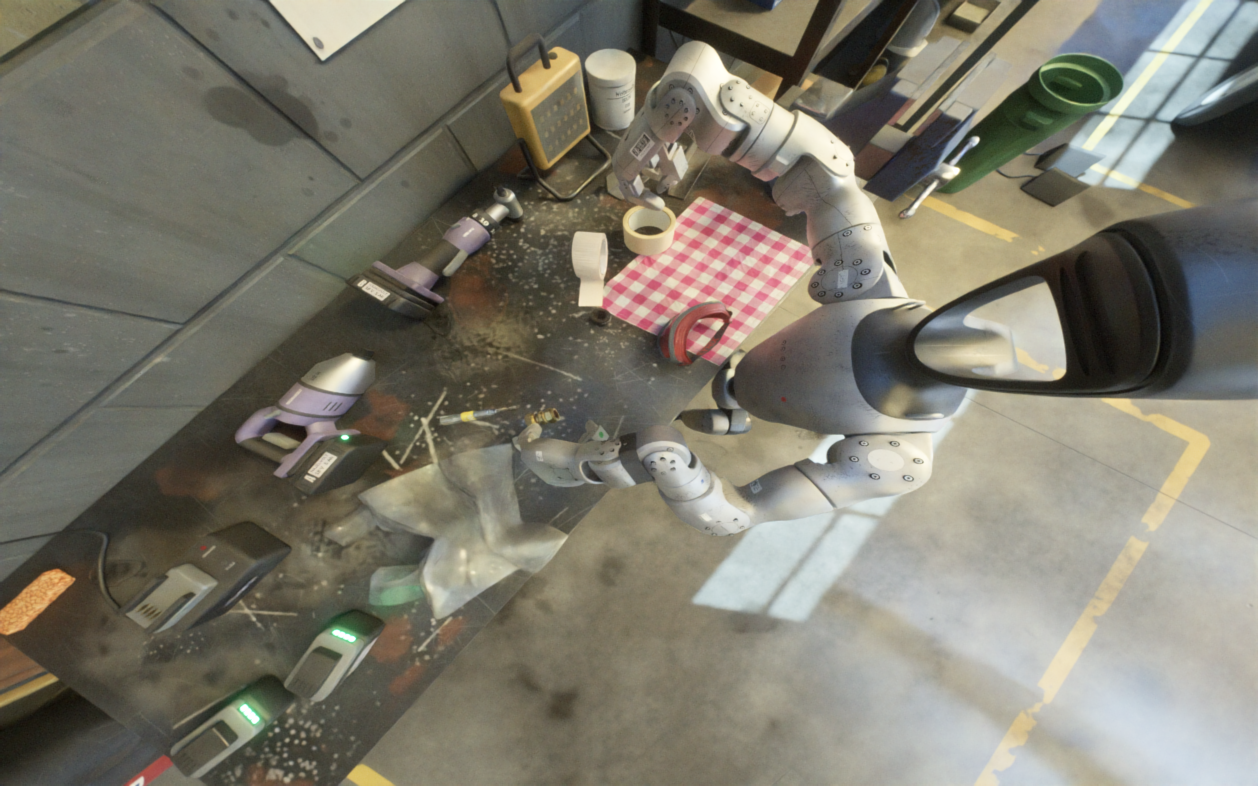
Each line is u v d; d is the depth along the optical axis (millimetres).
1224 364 94
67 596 434
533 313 505
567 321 503
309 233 423
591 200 539
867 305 275
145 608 376
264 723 380
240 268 391
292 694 413
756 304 506
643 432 268
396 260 519
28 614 418
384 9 325
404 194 478
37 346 314
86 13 224
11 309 287
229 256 375
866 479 252
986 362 198
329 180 396
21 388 326
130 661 421
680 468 246
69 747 568
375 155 414
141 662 421
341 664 381
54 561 441
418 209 511
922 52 348
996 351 201
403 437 471
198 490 458
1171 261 98
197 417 475
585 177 546
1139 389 113
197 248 350
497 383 485
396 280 441
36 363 322
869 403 259
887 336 254
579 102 443
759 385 409
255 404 479
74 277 301
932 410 248
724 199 540
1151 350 103
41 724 578
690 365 491
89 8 223
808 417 313
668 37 655
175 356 406
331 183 400
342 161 392
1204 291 93
